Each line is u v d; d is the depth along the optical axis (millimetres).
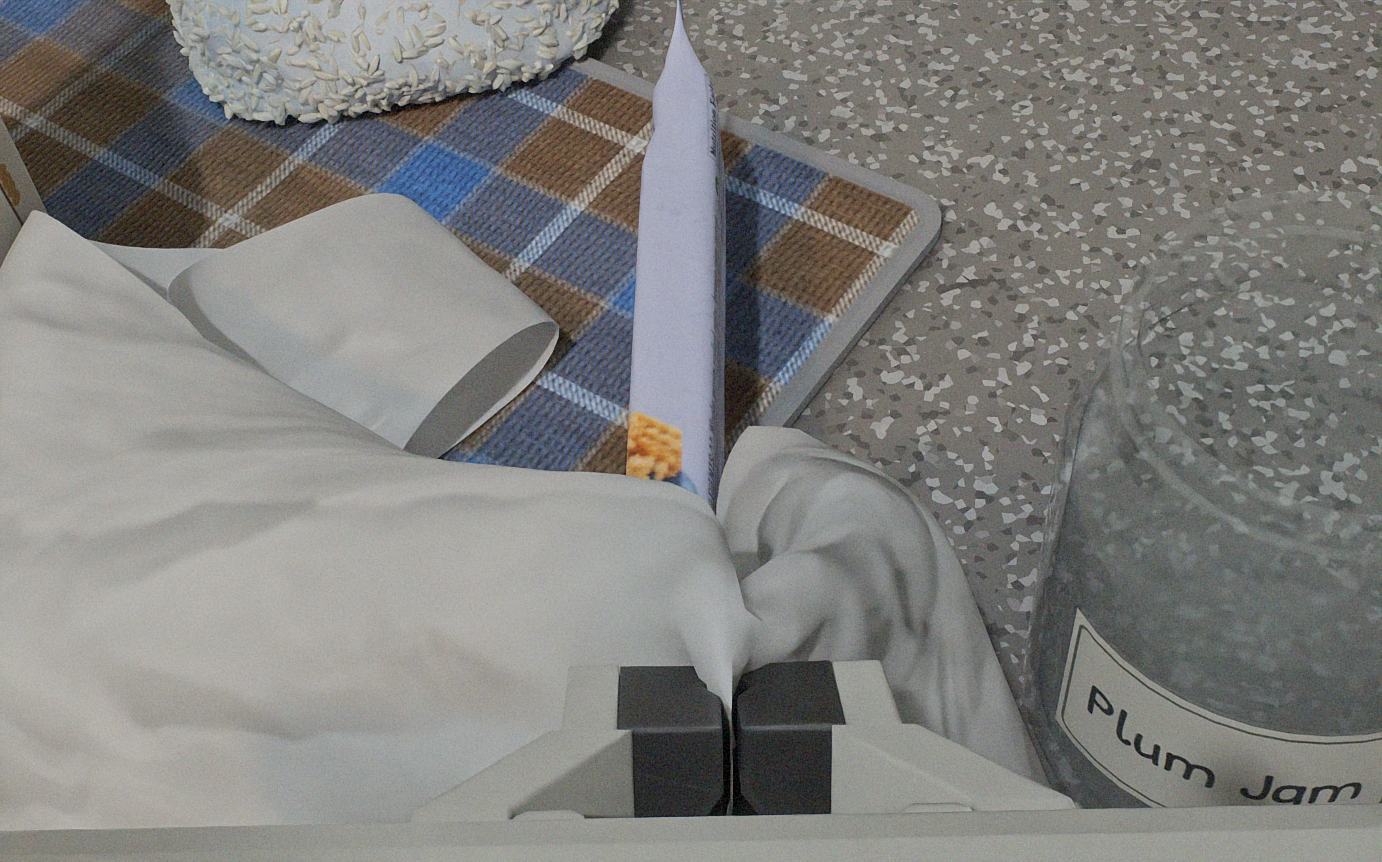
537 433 365
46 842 116
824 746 152
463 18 415
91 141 437
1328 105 413
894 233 393
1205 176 401
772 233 396
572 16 428
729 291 386
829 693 158
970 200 403
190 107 442
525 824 118
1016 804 134
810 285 385
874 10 449
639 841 114
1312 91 416
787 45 443
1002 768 141
